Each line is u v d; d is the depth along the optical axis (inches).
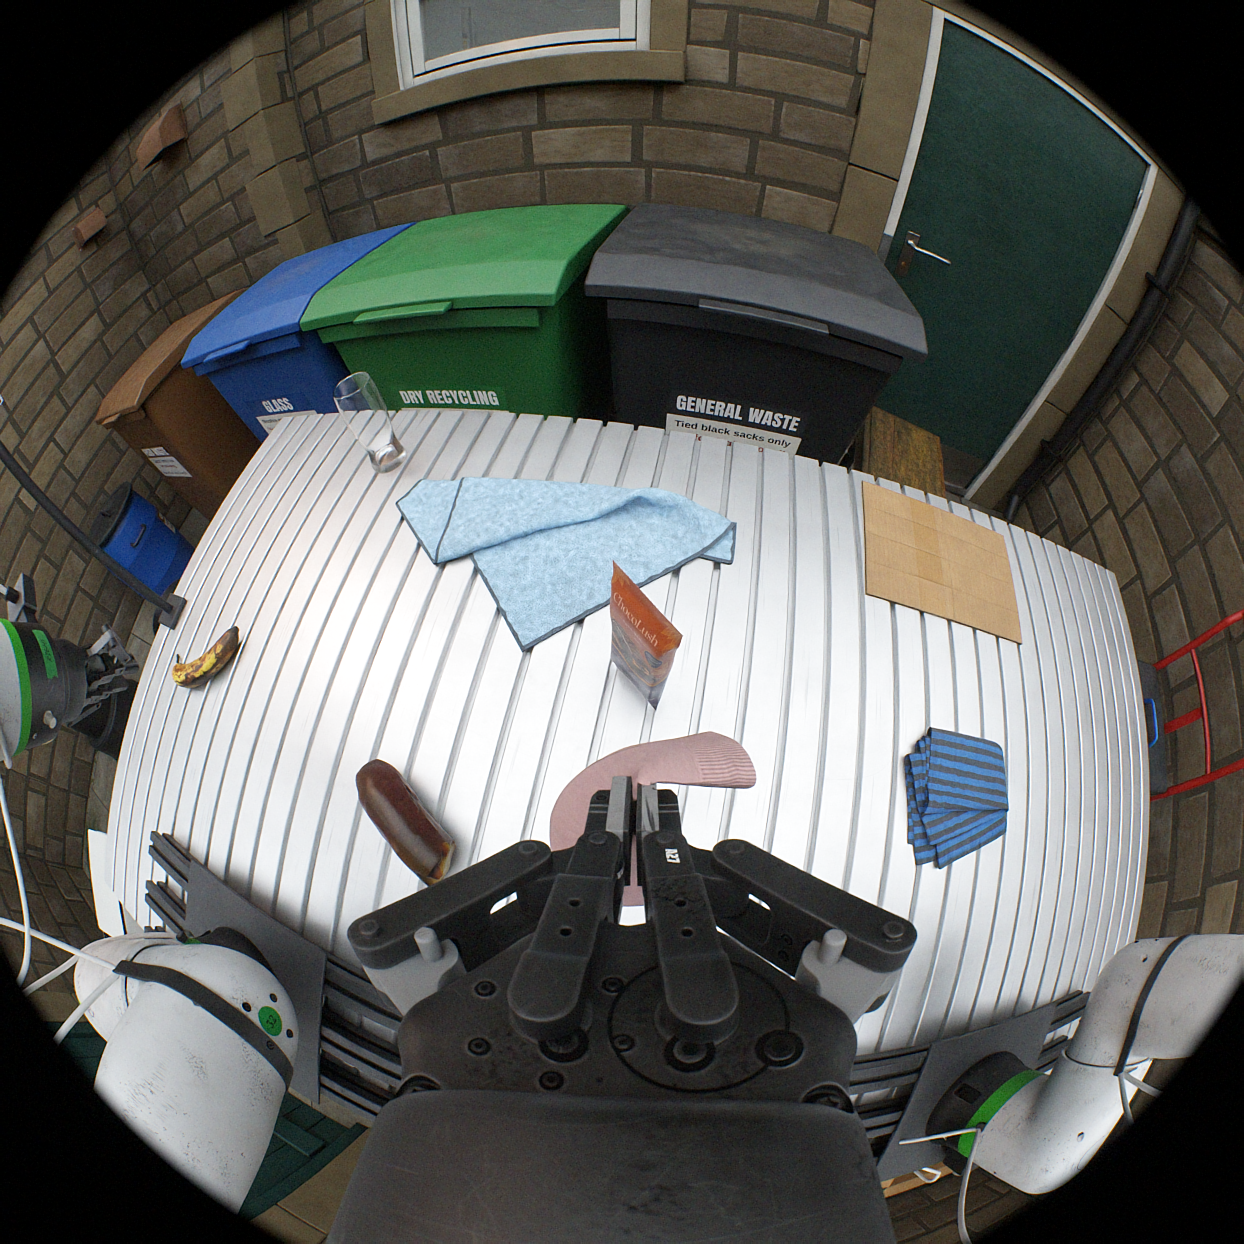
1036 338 37.22
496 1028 2.19
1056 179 14.49
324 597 21.36
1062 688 19.27
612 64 20.56
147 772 16.20
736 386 32.10
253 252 36.25
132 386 26.30
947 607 21.26
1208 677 19.75
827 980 2.69
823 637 20.64
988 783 16.50
